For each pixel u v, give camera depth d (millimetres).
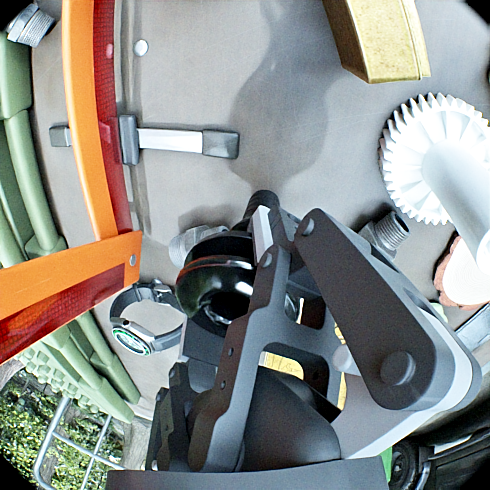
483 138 116
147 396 572
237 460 52
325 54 127
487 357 269
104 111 141
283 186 185
